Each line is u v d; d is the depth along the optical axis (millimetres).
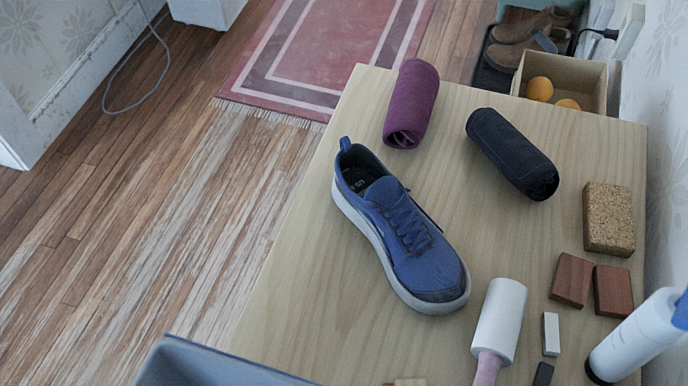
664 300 534
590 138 916
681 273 709
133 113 1993
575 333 728
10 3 1635
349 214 819
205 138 1921
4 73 1677
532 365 704
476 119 864
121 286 1606
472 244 805
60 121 1932
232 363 481
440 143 914
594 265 783
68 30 1882
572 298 736
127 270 1635
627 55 1288
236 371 496
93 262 1651
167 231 1709
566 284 748
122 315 1555
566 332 728
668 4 1073
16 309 1569
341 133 929
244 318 746
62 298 1587
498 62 2059
